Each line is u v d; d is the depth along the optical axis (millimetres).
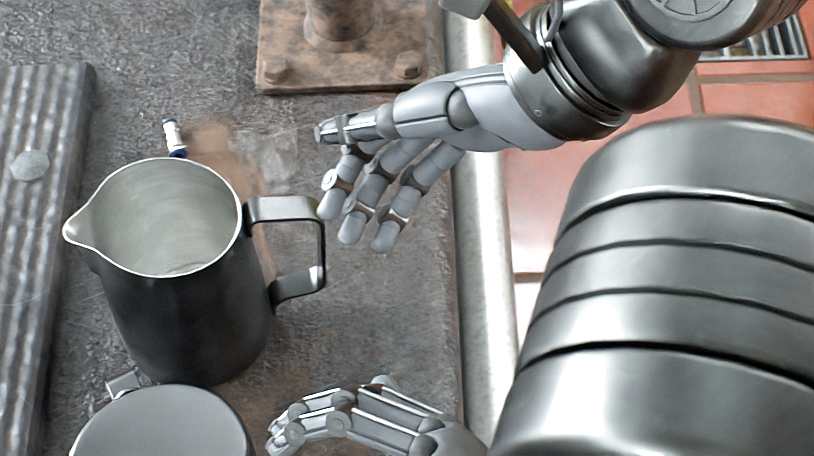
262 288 729
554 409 262
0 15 927
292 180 831
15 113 848
